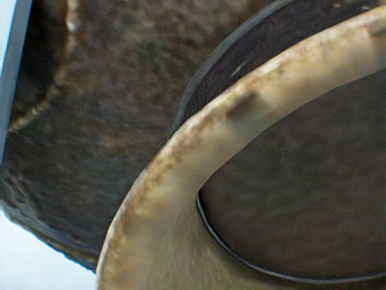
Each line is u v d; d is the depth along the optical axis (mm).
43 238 137
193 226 111
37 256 210
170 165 85
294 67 81
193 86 108
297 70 81
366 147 114
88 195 121
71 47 108
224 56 105
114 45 107
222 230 119
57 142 116
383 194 120
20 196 129
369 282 129
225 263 119
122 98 110
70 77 110
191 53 106
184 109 109
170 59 107
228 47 105
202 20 104
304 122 110
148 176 86
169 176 86
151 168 86
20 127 117
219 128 83
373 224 123
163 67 107
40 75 112
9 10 98
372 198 120
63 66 110
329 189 117
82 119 113
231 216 117
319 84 82
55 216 128
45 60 110
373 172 117
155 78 108
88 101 111
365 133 113
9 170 125
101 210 123
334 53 80
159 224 89
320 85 82
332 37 80
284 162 113
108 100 110
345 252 125
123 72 108
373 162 116
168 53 106
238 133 84
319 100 108
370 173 117
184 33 105
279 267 125
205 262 114
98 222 124
